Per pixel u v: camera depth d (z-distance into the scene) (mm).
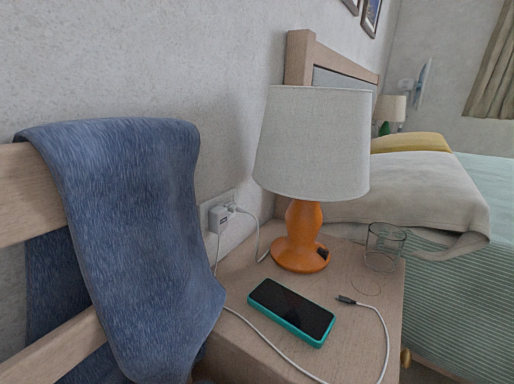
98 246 265
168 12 348
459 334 605
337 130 419
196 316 358
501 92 2062
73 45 264
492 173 1237
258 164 506
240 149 572
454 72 2278
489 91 2098
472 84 2239
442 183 672
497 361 572
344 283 536
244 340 403
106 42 289
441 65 2311
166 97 374
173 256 321
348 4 980
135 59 322
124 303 295
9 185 206
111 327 287
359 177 456
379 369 372
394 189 697
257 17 524
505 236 668
